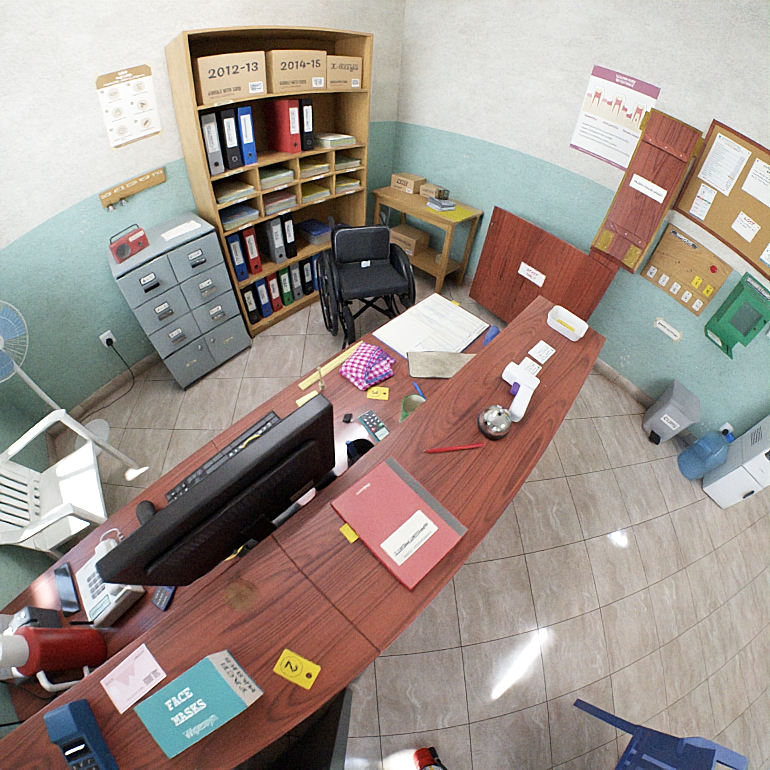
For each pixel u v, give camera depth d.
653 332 1.745
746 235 0.926
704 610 1.083
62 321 1.285
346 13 1.172
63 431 1.591
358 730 0.878
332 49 1.341
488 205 2.153
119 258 1.163
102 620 0.482
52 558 0.895
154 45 0.727
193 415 1.788
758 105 0.508
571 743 0.767
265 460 0.475
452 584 1.325
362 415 0.984
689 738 0.355
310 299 2.415
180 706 0.265
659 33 0.613
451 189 2.282
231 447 0.884
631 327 1.863
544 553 1.415
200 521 0.434
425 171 2.328
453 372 1.121
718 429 1.601
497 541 1.459
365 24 1.306
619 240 1.342
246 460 0.459
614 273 1.480
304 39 1.183
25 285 0.985
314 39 1.217
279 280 2.142
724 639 0.926
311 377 1.078
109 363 1.706
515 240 1.878
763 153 0.619
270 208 1.671
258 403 1.879
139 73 0.788
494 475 0.637
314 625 0.444
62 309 1.251
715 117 0.709
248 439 0.895
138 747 0.233
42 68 0.450
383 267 1.957
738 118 0.621
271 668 0.388
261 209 1.621
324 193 1.877
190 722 0.252
